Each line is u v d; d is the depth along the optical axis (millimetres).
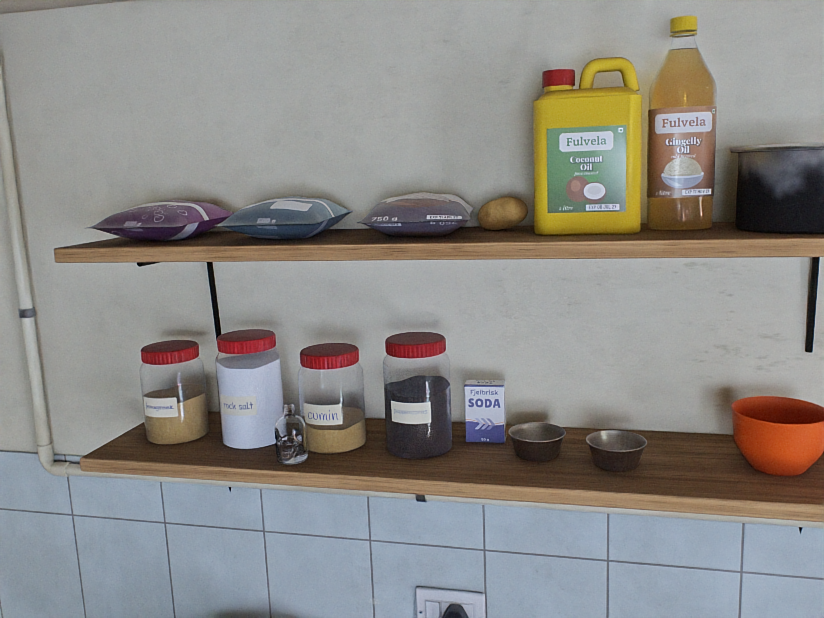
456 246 967
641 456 1090
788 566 1171
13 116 1365
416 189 1213
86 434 1454
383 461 1109
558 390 1217
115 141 1326
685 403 1173
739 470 1029
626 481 1009
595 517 1231
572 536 1246
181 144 1297
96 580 1500
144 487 1432
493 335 1227
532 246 944
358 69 1200
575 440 1162
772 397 1077
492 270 1208
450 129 1183
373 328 1274
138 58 1286
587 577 1253
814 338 1112
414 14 1163
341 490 1305
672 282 1145
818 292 1099
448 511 1291
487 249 959
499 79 1152
